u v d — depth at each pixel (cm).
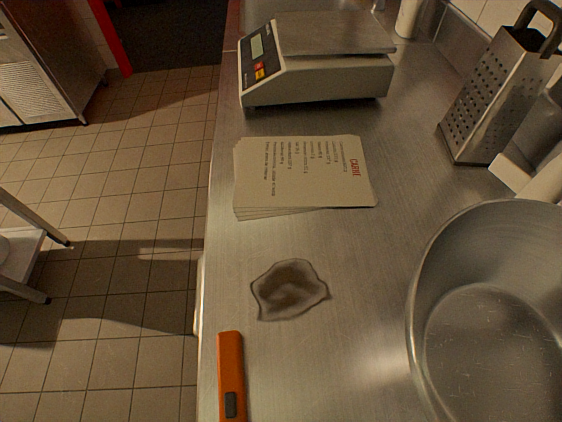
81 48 182.6
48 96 161.7
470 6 58.9
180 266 133.2
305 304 34.4
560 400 27.4
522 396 27.8
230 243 39.1
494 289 34.5
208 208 42.4
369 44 49.7
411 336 21.0
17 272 110.0
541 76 33.6
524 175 37.7
